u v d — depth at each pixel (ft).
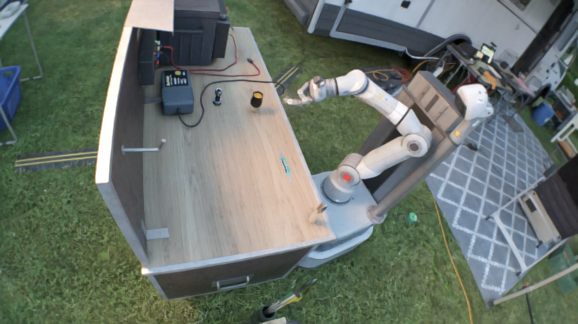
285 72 7.877
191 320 3.652
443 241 5.939
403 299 4.770
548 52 10.301
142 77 2.159
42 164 4.116
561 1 7.663
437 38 8.482
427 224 6.096
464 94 2.060
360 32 7.538
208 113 2.798
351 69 9.275
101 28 6.889
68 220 3.811
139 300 3.567
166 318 3.524
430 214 6.292
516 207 7.807
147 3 1.826
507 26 8.607
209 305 3.865
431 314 4.750
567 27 8.698
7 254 3.030
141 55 2.081
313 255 4.003
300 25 10.357
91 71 5.851
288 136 2.930
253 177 2.502
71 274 3.382
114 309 3.356
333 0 6.509
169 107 2.525
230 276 2.661
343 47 10.215
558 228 5.330
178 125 2.595
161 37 2.711
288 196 2.493
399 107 2.594
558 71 12.878
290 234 2.279
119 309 3.375
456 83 12.141
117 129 1.200
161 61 2.974
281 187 2.527
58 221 3.712
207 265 1.949
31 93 4.870
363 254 5.158
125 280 3.659
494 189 7.902
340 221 3.614
